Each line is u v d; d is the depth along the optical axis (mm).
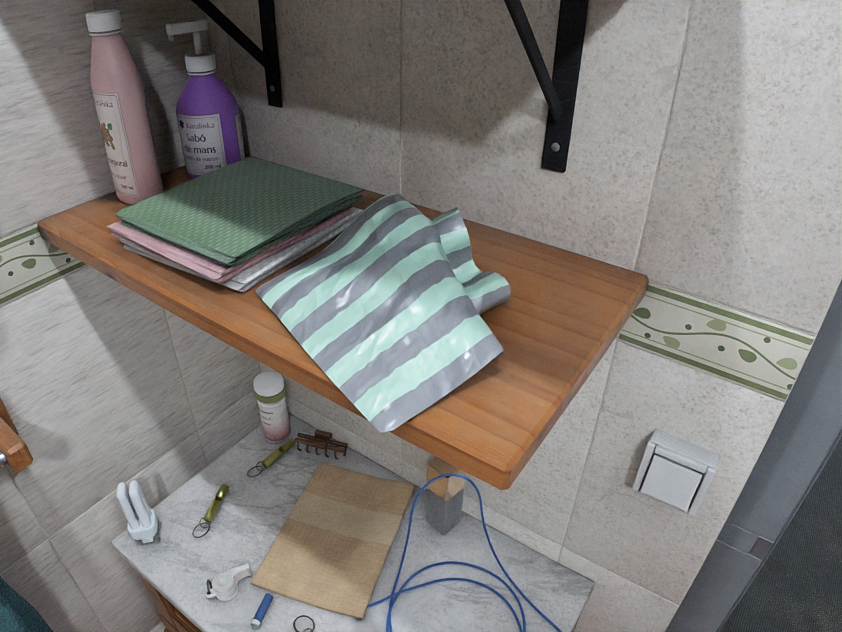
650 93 432
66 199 602
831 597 1543
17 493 655
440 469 722
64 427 686
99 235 545
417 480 844
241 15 635
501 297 443
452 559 745
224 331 433
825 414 495
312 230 518
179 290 465
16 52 509
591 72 451
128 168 573
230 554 741
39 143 558
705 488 532
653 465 552
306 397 918
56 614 753
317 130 648
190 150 638
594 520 673
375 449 871
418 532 778
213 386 882
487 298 436
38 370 636
